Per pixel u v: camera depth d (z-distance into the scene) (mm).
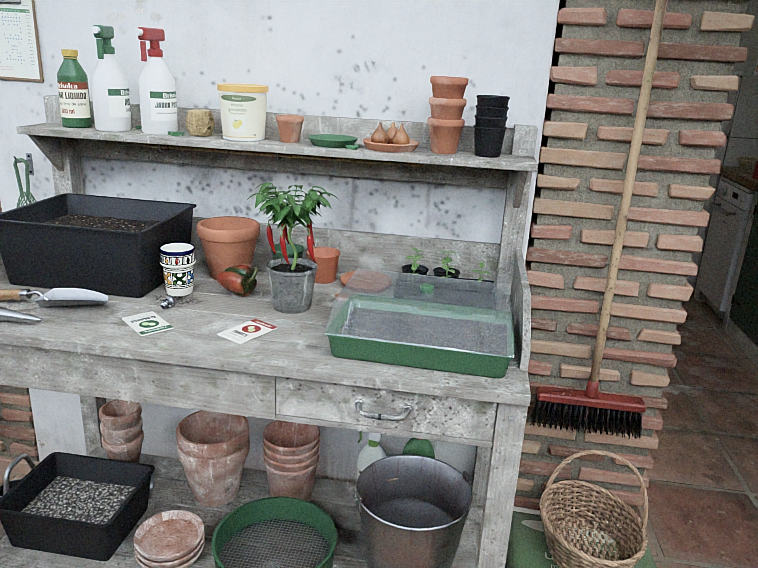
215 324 1400
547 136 1650
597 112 1591
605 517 1832
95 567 1585
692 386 3131
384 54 1608
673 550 2051
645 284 1711
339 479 2046
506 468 1249
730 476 2444
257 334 1352
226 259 1624
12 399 2151
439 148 1516
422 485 1651
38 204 1662
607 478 1901
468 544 1723
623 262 1685
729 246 3781
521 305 1351
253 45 1650
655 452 2573
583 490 1898
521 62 1565
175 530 1651
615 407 1747
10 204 1909
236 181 1776
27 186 1832
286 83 1669
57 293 1477
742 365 3383
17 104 1803
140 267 1488
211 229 1595
